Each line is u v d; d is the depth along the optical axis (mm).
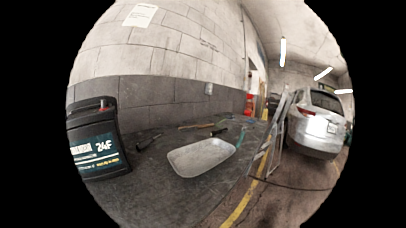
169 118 643
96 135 84
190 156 301
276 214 311
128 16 146
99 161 76
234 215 481
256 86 2677
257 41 2331
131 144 302
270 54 4529
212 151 343
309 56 2266
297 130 1018
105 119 111
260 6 1109
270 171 1078
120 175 130
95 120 84
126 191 95
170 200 131
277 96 5469
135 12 164
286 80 4787
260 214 409
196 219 92
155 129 505
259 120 888
